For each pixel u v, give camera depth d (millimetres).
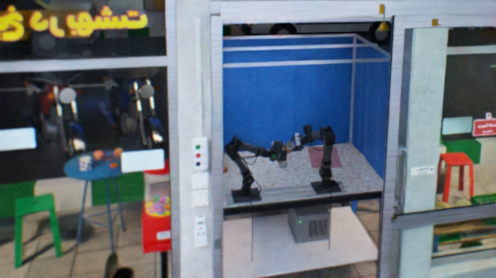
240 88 4607
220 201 2924
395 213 3256
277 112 4743
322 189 4022
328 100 4852
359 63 4736
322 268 4543
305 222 4429
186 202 2949
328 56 4766
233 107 4624
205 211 2992
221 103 2814
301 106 4788
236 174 4288
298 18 2920
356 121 4853
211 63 2776
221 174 2894
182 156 2890
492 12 3177
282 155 4027
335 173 4362
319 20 2956
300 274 4458
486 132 3350
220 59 2764
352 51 4822
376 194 4074
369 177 4313
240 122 4668
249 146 3818
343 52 4799
